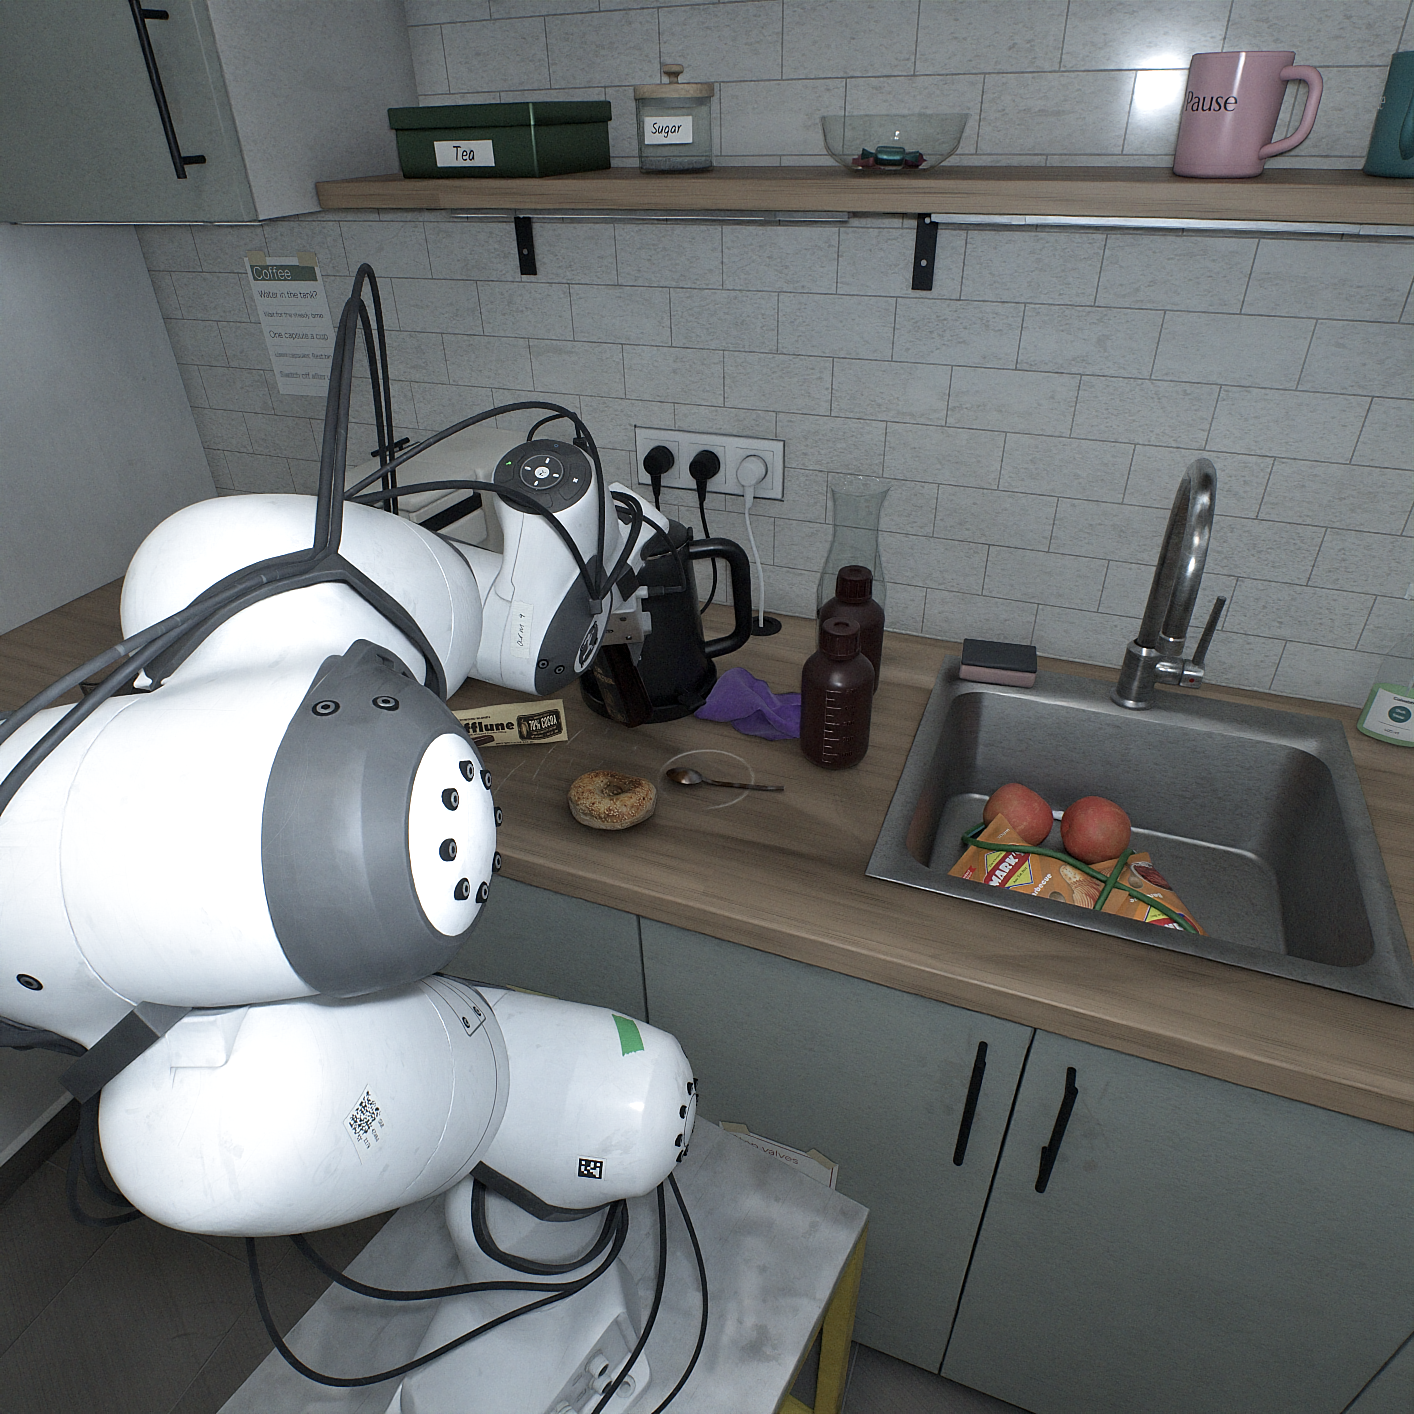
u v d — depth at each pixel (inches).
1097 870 43.29
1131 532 45.41
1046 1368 44.64
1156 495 44.10
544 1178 20.96
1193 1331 38.82
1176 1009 30.75
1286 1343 36.97
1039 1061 33.89
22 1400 52.19
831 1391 40.24
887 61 39.14
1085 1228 37.91
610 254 48.01
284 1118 12.30
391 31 44.90
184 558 13.20
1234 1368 39.10
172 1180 11.99
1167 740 44.89
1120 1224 36.96
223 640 13.08
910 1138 39.15
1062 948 33.11
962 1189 39.65
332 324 56.69
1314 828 41.21
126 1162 12.18
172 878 10.56
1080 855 44.50
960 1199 40.07
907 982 33.21
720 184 35.89
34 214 43.75
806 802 40.40
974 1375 47.57
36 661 52.74
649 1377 28.65
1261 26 34.08
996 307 42.51
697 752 43.70
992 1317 44.04
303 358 58.86
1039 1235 39.31
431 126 40.16
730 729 45.23
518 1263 23.60
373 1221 60.77
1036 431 44.66
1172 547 41.48
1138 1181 35.24
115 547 61.66
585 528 26.04
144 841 10.60
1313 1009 30.56
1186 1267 36.82
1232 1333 37.92
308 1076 12.63
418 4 45.05
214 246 57.02
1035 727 47.19
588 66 43.67
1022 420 44.64
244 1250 59.29
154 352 61.57
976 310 42.90
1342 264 36.86
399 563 15.61
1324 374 39.03
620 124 44.50
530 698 48.05
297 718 11.21
